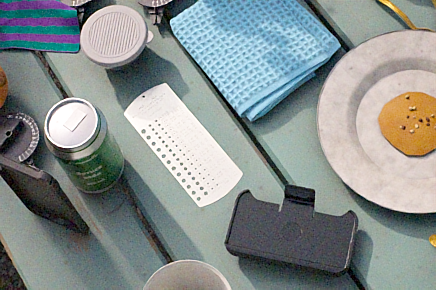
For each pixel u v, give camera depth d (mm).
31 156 1047
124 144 1056
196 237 1002
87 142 930
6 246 1024
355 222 972
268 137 1040
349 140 1012
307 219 980
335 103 1029
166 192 1027
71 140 931
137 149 1052
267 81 1045
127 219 1019
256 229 982
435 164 1000
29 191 979
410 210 967
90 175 978
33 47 1120
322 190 1008
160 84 1082
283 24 1075
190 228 1007
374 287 958
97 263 1002
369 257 972
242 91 1045
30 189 968
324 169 1018
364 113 1034
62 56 1112
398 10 1069
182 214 1014
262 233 979
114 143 984
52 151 942
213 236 1000
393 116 1019
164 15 1141
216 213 1011
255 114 1037
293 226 979
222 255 991
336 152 1004
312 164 1021
